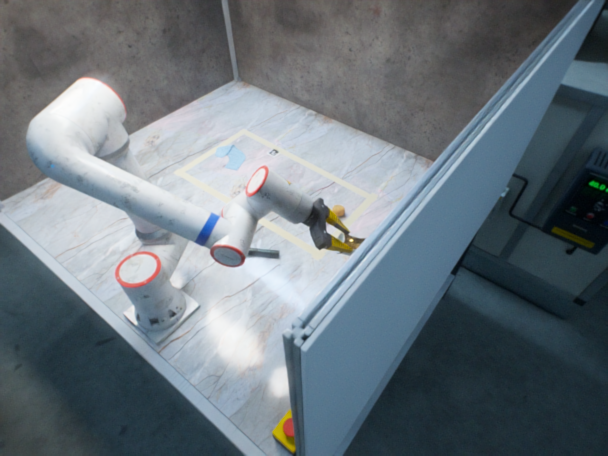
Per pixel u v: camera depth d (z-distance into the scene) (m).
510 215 1.803
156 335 1.120
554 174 1.608
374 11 1.449
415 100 1.563
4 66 1.319
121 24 1.552
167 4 1.663
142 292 1.005
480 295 2.157
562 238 1.599
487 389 1.816
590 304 2.124
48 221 1.439
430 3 1.313
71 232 1.404
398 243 0.400
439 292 1.894
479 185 0.755
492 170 0.818
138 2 1.565
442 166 0.471
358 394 0.766
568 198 1.484
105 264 1.309
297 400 0.439
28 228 1.416
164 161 1.679
